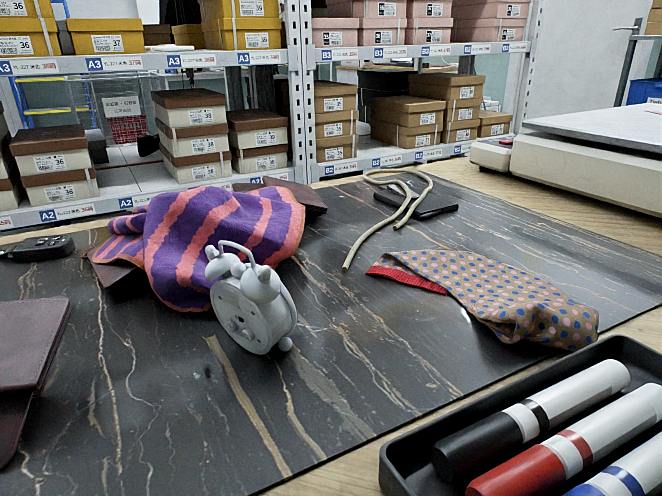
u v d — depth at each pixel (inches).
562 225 19.84
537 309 11.76
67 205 54.75
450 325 13.15
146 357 12.11
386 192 23.60
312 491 8.52
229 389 10.93
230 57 57.31
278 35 60.45
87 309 14.36
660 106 27.96
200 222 14.91
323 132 68.98
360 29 66.84
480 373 11.26
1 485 8.67
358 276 15.98
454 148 80.79
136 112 119.63
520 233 19.14
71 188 55.48
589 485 7.57
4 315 10.97
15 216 52.59
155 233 14.37
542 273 15.90
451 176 27.49
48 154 53.18
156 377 11.37
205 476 8.75
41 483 8.69
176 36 79.90
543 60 135.17
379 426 9.79
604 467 8.68
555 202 22.85
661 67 105.43
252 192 20.39
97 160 72.85
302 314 13.84
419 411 10.16
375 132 85.16
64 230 20.79
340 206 22.70
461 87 78.08
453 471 8.08
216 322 13.55
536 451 8.18
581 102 127.69
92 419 10.14
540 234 19.00
